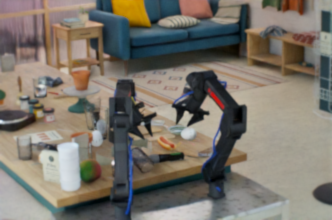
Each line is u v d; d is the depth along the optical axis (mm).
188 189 3035
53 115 3755
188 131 3399
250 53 8279
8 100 4040
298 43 7479
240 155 3217
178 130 3551
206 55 8933
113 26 7856
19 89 4103
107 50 8076
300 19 7866
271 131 6000
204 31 8267
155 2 8554
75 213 2828
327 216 4372
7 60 4905
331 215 4383
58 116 3866
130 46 7998
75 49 9525
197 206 2865
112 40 7927
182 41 8200
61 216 2803
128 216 2744
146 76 7941
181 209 2841
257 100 6918
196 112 2991
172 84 7575
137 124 3043
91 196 2864
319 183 4884
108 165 3135
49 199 2852
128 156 2765
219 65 8366
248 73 7955
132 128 3061
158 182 3018
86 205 2931
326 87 4468
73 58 8984
